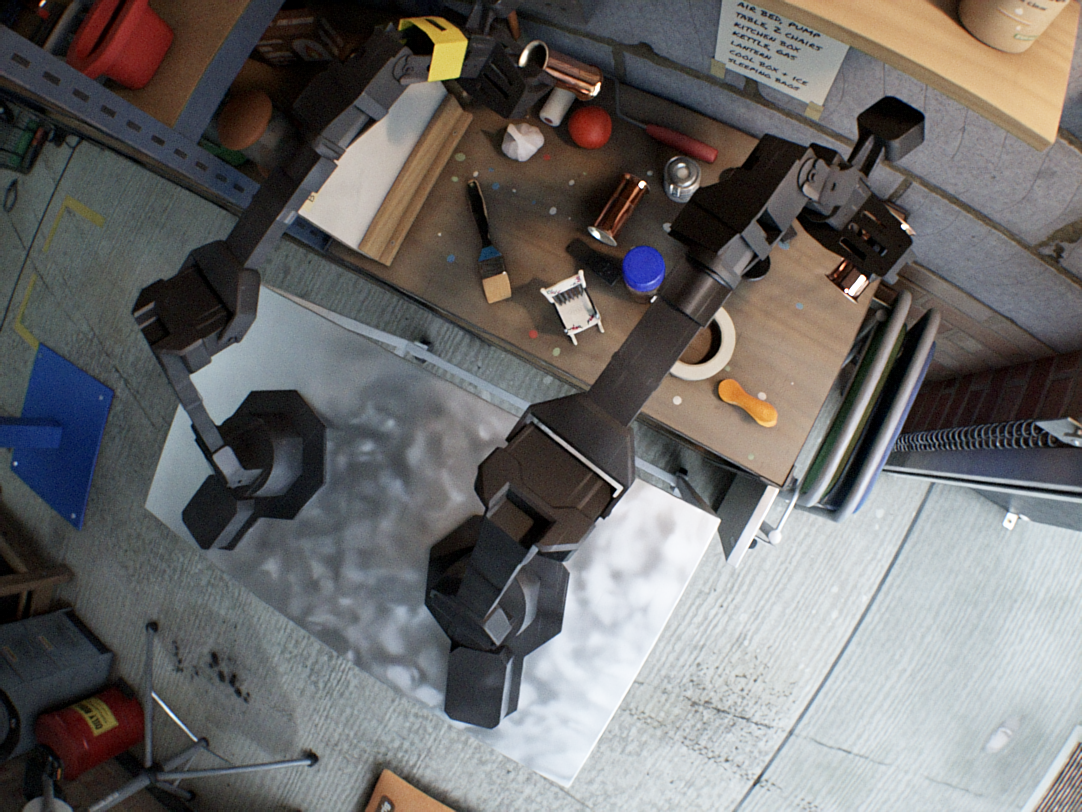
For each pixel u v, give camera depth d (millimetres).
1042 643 1440
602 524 784
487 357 1771
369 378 849
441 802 1737
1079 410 708
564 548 415
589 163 824
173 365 507
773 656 1592
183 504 901
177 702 1932
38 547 2103
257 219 488
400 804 1660
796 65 592
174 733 1933
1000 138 501
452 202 856
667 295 422
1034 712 1428
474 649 752
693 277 415
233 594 1895
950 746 1476
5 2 653
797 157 379
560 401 448
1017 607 1465
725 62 658
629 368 436
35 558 1965
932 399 1297
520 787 1697
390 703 1779
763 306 776
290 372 873
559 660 785
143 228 2049
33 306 2168
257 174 923
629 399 439
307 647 1837
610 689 771
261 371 882
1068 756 1385
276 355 879
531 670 791
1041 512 1256
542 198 833
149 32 506
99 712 1775
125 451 2011
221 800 1888
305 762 1780
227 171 643
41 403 2107
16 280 2209
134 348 2023
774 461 765
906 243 421
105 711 1801
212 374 900
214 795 1894
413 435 833
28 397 2129
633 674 767
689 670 1631
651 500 775
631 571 775
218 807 1890
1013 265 694
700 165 797
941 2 316
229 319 505
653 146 810
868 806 1509
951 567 1513
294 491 853
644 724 1644
